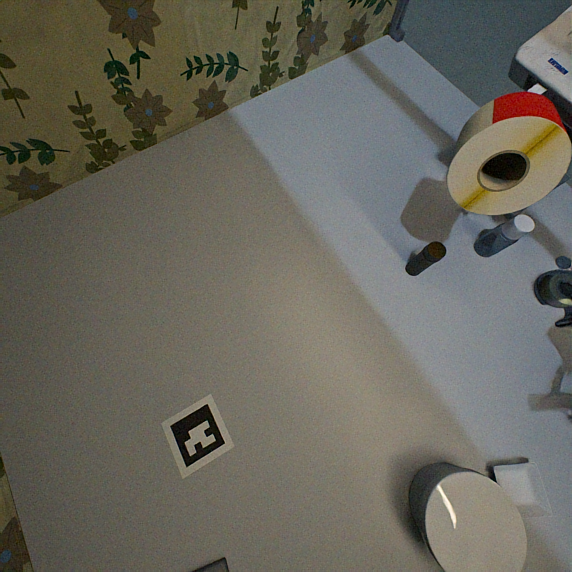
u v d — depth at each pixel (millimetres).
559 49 296
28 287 476
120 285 476
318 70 633
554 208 517
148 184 540
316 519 371
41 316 460
